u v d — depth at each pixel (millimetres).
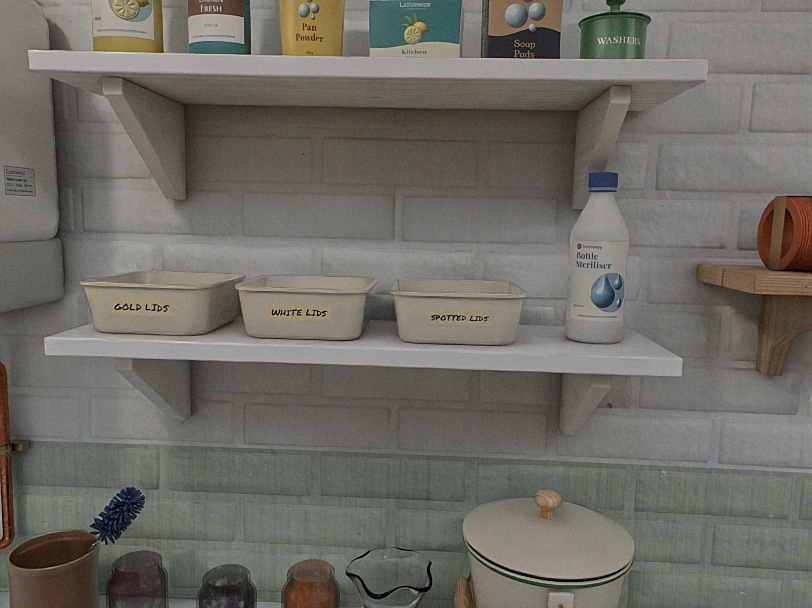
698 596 967
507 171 903
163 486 990
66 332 786
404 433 958
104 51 780
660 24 871
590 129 799
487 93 771
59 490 999
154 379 838
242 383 962
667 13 869
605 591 747
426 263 924
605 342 787
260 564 997
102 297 770
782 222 799
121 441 985
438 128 900
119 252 945
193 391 969
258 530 989
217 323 818
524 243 916
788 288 737
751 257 904
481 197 910
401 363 739
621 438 943
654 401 934
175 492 990
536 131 896
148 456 983
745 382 924
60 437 988
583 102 818
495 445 954
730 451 938
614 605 771
